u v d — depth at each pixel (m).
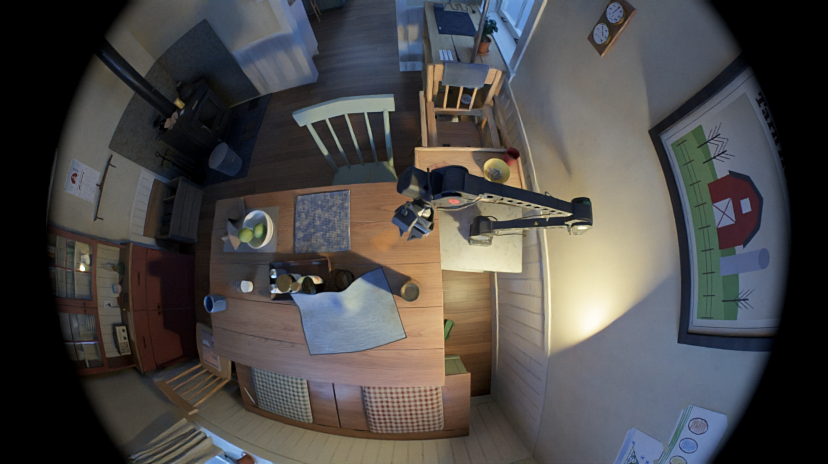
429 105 0.957
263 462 0.513
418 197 0.514
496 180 0.859
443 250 0.976
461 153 0.888
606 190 0.485
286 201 0.877
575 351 0.590
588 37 0.361
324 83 1.906
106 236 0.520
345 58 1.987
